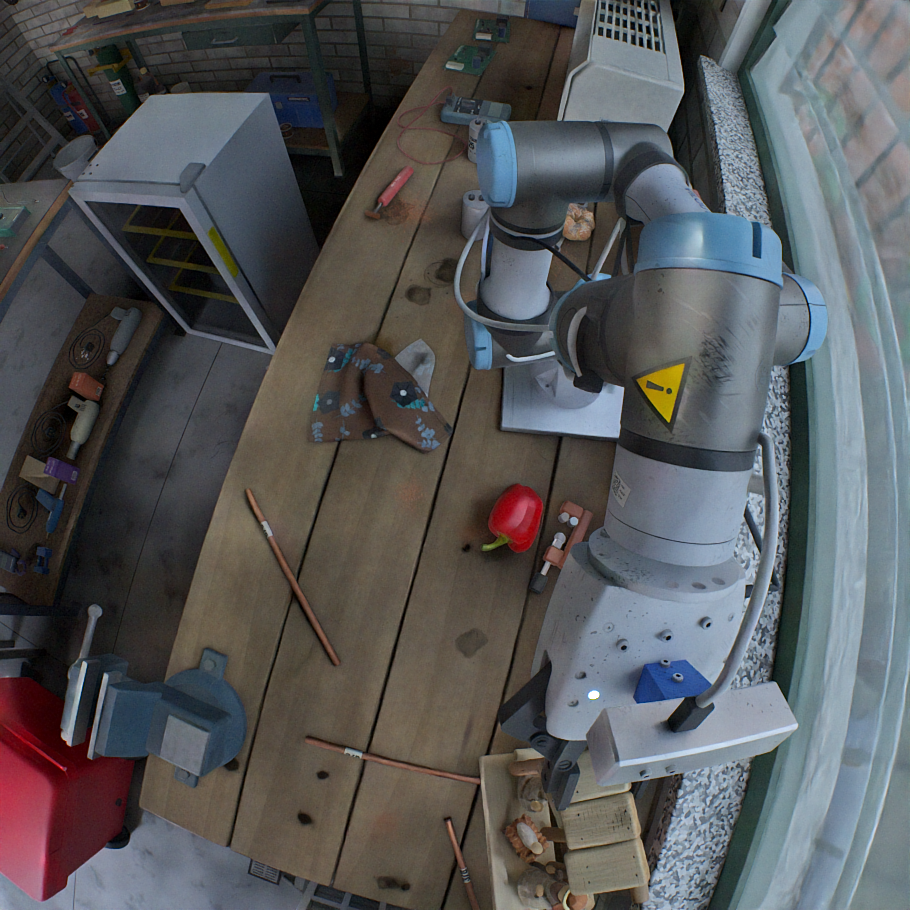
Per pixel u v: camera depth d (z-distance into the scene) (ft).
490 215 1.374
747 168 1.972
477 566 2.203
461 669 2.062
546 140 1.082
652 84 2.067
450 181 2.925
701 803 1.166
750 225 0.460
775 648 1.310
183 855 3.988
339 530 2.247
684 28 2.881
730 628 0.644
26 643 4.645
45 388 5.074
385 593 2.163
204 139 3.337
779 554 1.403
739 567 0.628
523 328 1.120
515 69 3.399
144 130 3.441
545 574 2.154
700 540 0.560
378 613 2.135
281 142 4.056
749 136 2.068
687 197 0.984
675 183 1.017
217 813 1.817
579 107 2.364
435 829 1.831
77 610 4.767
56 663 4.600
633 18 2.329
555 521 2.266
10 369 5.826
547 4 3.641
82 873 3.752
